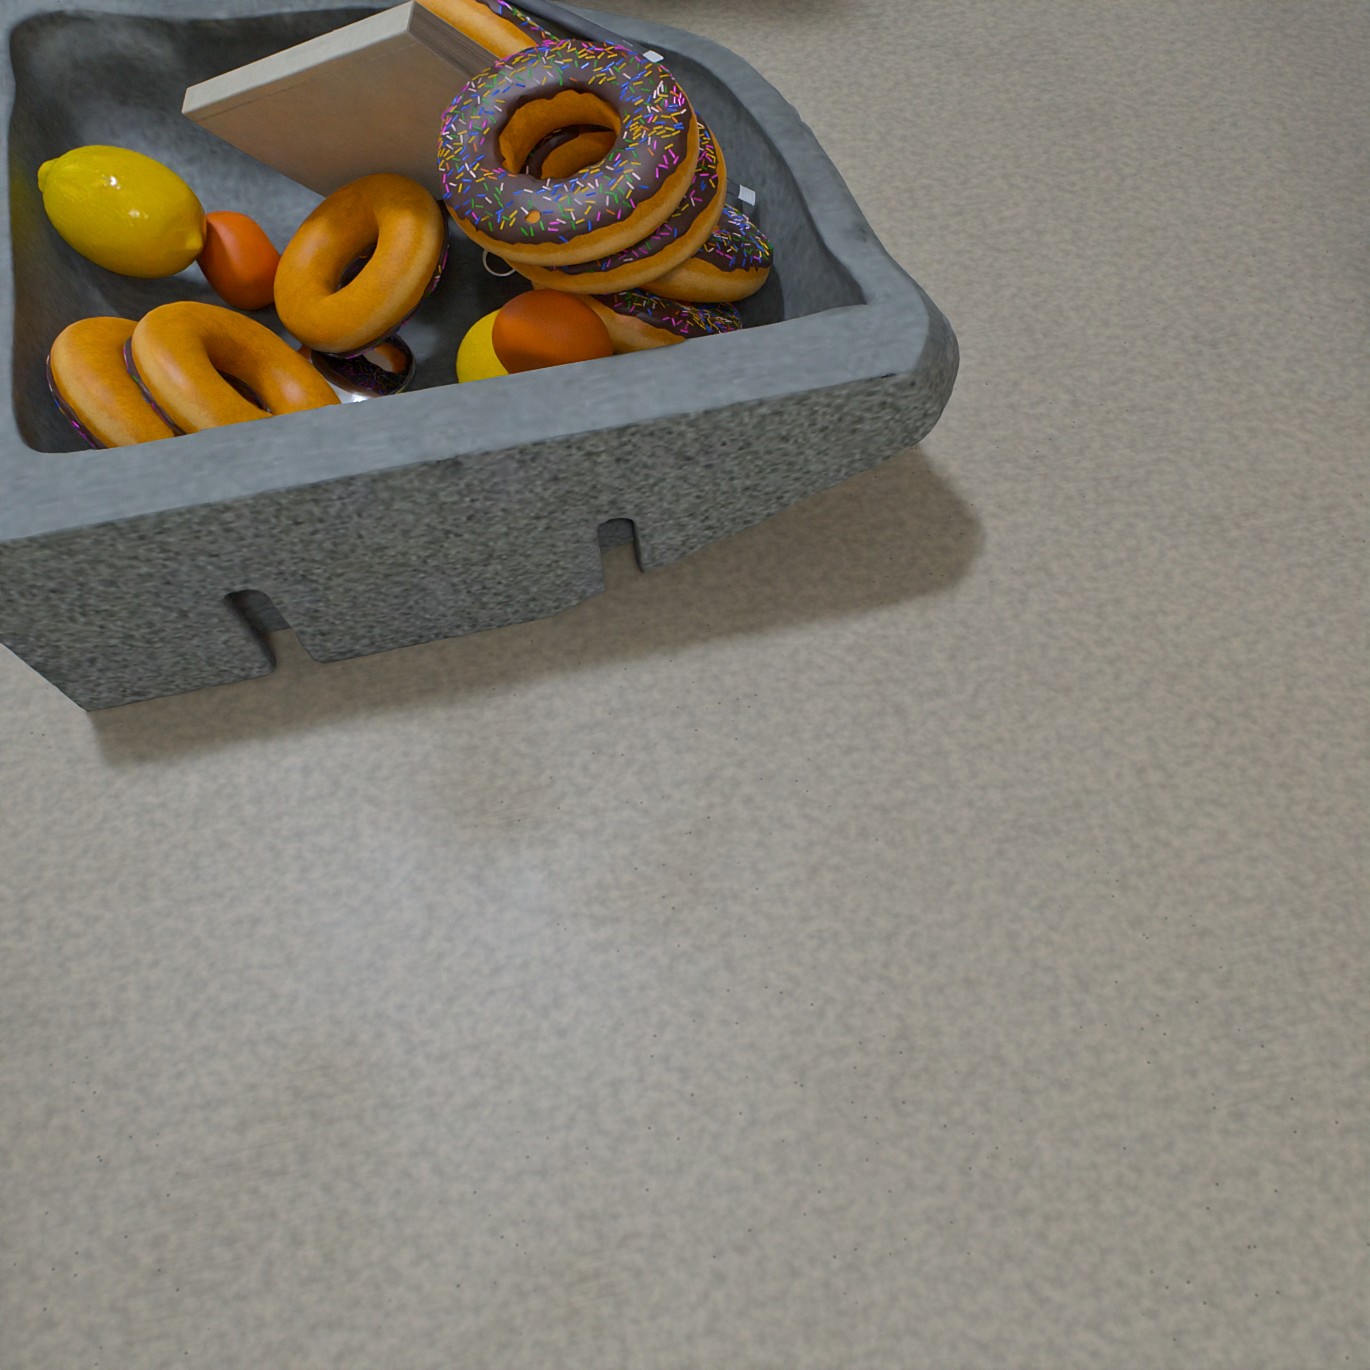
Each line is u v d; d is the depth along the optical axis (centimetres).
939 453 65.8
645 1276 46.6
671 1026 51.1
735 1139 49.0
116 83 63.8
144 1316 45.9
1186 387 68.1
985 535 63.2
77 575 47.9
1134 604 61.2
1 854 54.7
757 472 53.1
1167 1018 51.4
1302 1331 45.8
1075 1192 48.1
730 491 54.0
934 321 50.9
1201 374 68.6
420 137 55.3
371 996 51.7
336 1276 46.6
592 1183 48.2
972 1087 50.0
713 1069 50.3
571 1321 45.9
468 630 59.7
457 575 54.8
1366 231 74.1
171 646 54.4
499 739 57.5
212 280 61.9
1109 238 73.8
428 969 52.2
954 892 54.0
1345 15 84.4
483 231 45.6
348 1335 45.6
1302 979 52.2
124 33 61.5
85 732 57.6
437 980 52.0
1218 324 70.4
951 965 52.4
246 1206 47.7
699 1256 46.9
